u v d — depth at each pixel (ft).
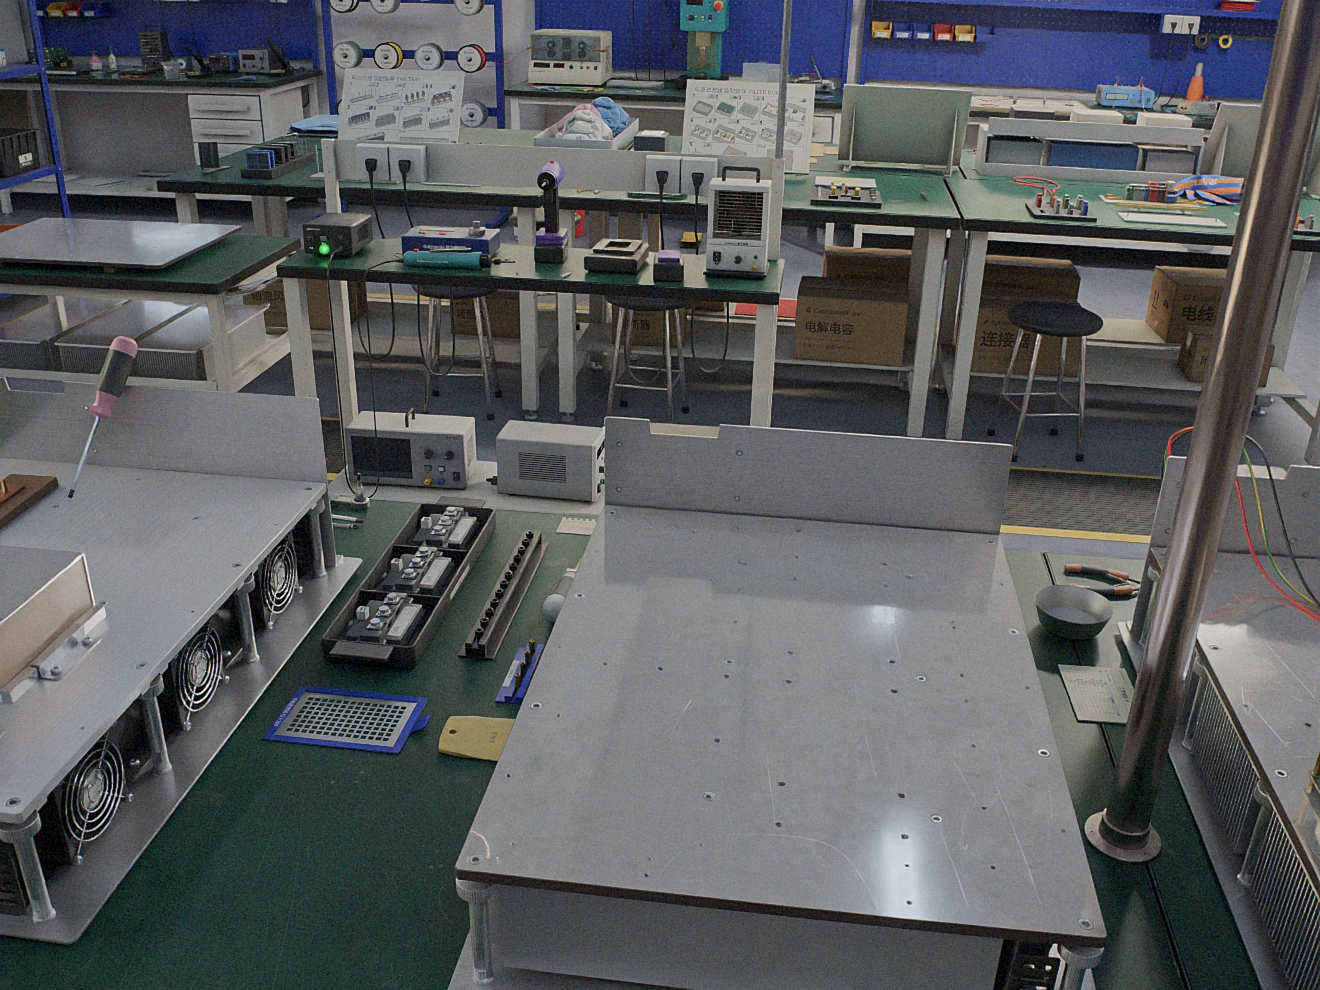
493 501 10.080
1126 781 3.356
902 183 13.533
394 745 3.816
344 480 10.394
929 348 12.649
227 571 3.995
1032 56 21.303
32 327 10.283
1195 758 3.737
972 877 2.757
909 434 13.078
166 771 3.610
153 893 3.197
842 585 4.011
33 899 3.007
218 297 9.517
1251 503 4.219
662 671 3.514
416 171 9.768
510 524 5.287
